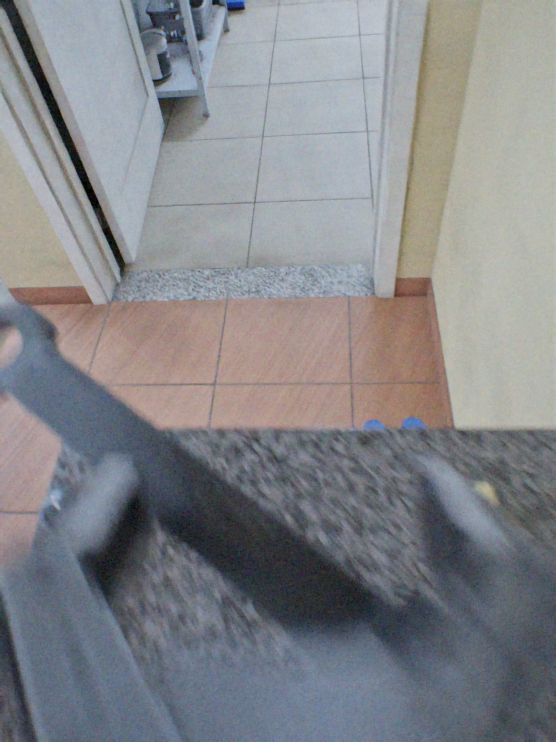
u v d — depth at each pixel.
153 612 0.417
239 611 0.413
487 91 1.074
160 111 2.447
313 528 0.445
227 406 1.591
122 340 1.775
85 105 1.612
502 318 0.994
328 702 0.069
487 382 1.097
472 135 1.193
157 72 2.467
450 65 1.200
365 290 1.816
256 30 3.041
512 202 0.932
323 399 1.578
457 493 0.123
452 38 1.156
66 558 0.097
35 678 0.065
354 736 0.064
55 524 0.117
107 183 1.755
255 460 0.486
